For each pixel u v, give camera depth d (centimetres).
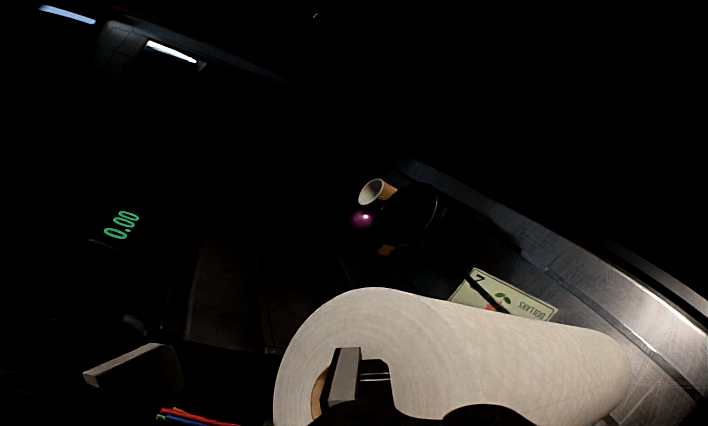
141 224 48.8
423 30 361.6
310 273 56.7
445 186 49.8
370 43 557.7
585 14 141.2
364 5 464.8
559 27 158.8
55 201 119.3
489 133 173.8
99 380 5.4
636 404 15.5
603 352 15.7
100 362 119.7
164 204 138.9
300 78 126.1
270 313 40.1
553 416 8.8
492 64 202.7
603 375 13.3
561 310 26.6
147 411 6.5
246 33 662.2
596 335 19.1
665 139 87.8
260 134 135.7
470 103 202.3
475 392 7.5
